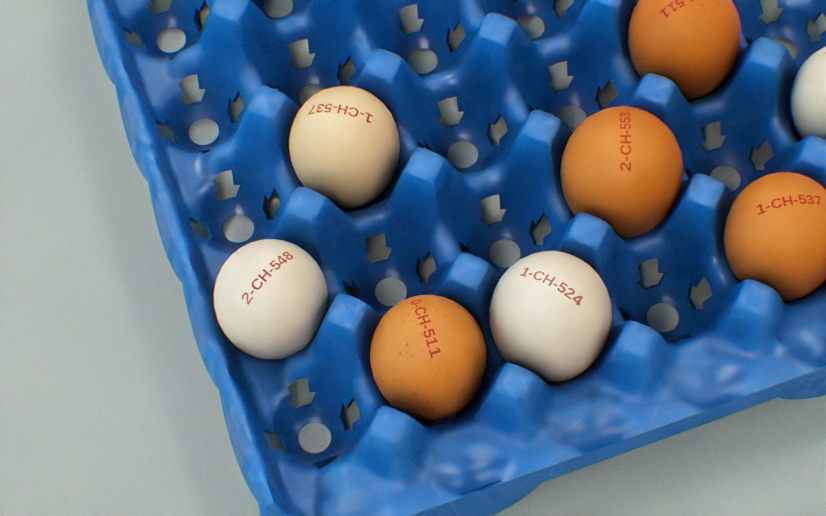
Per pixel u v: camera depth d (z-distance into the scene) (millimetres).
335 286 803
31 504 790
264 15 846
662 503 785
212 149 832
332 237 803
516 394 753
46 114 868
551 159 806
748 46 831
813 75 811
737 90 829
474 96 846
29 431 804
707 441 796
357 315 769
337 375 789
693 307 815
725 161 847
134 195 850
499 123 861
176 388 811
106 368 815
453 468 768
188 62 850
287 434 795
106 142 861
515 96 839
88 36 885
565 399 776
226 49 842
